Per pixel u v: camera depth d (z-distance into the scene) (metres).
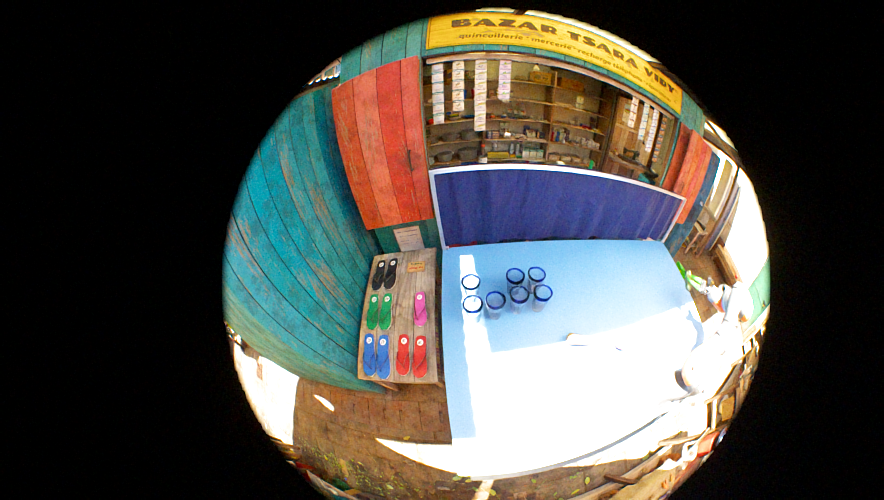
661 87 0.479
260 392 0.871
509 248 1.366
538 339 1.035
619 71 0.526
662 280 1.270
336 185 0.960
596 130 2.410
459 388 0.887
